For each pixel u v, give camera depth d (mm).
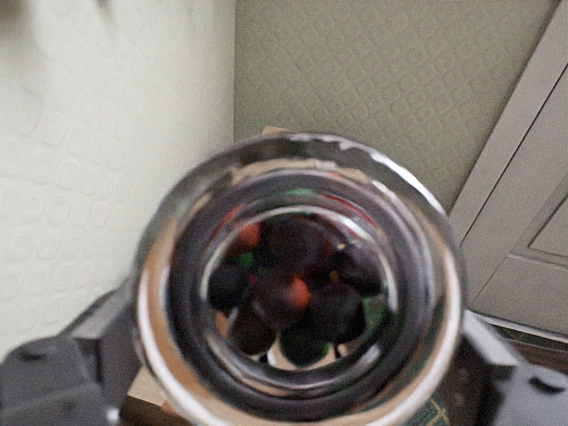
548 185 818
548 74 671
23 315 375
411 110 782
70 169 391
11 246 340
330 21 712
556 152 770
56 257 402
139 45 458
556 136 750
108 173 458
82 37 364
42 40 321
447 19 666
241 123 896
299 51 760
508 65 689
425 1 657
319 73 778
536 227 904
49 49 330
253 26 750
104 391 82
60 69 347
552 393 69
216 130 798
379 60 735
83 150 404
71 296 444
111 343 83
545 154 778
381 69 745
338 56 748
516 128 742
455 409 91
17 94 309
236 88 842
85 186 421
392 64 734
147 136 527
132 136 490
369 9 685
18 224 342
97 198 448
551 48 646
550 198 849
